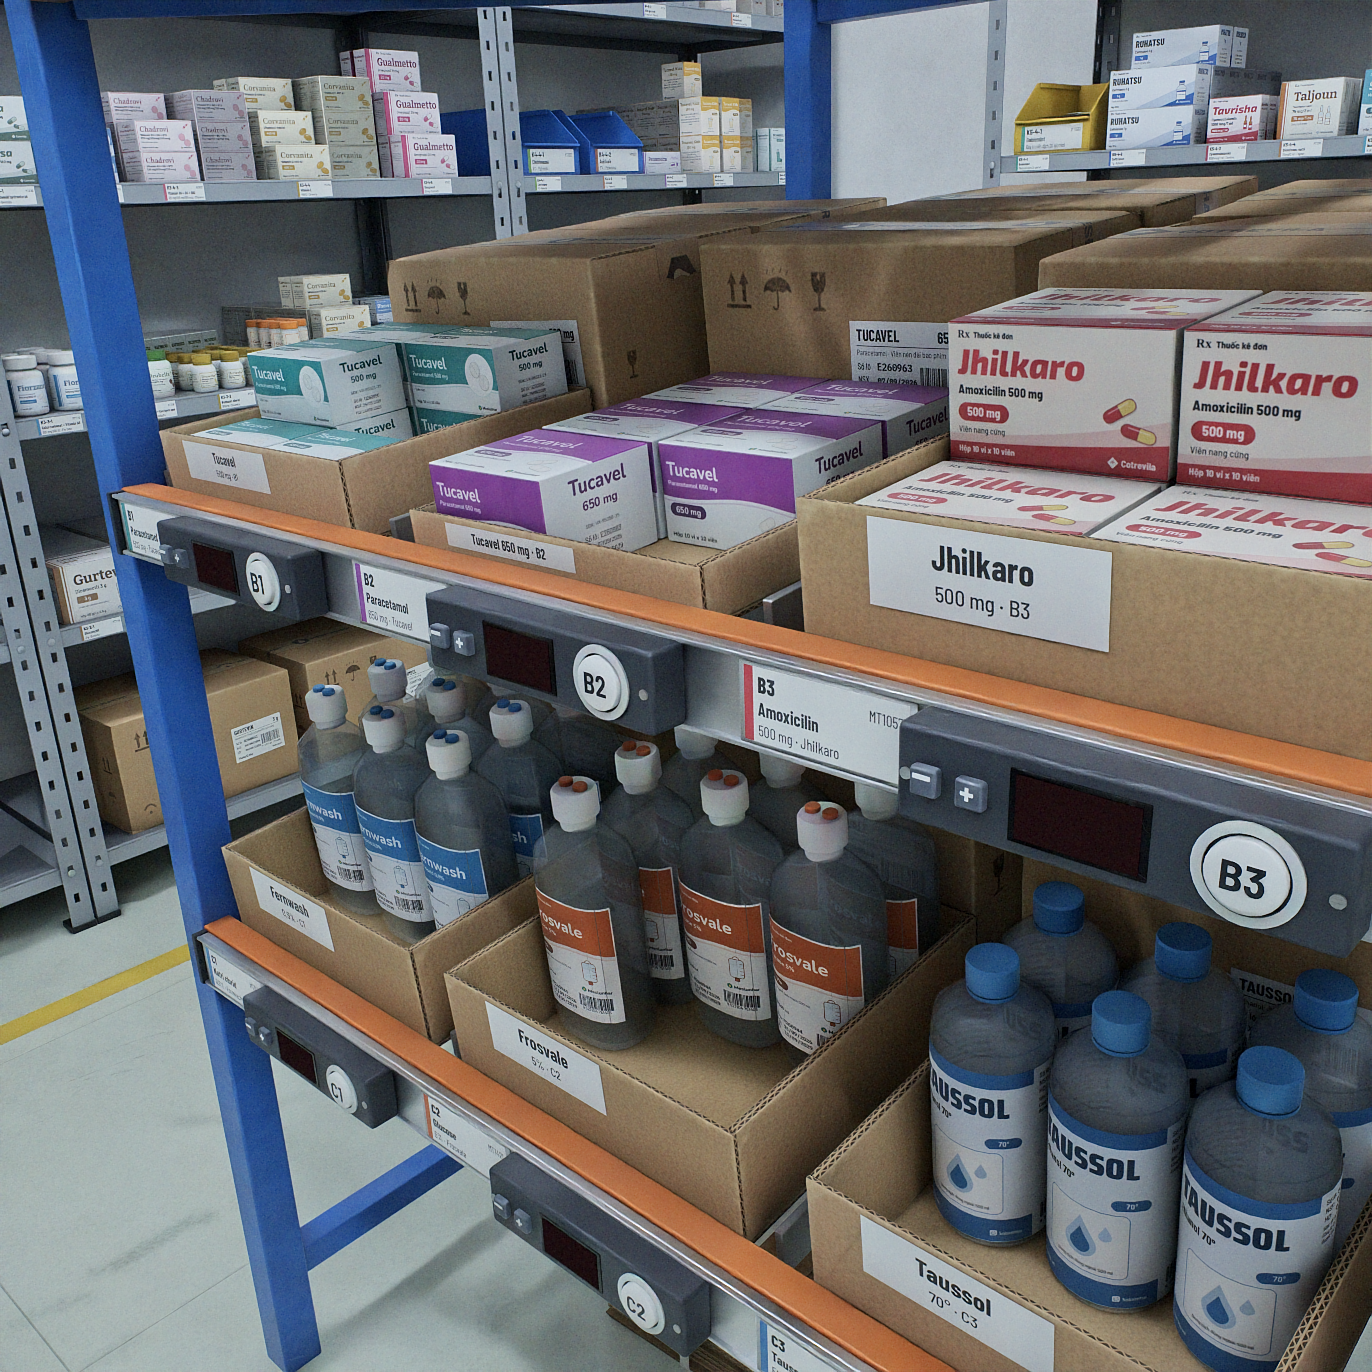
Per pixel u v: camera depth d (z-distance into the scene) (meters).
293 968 1.057
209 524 0.881
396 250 2.841
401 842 1.039
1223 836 0.430
